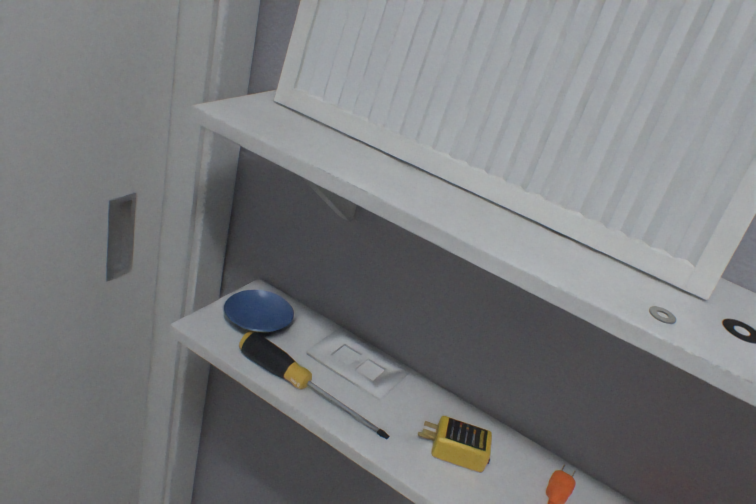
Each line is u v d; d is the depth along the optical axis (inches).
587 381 29.42
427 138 27.15
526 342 30.43
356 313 35.28
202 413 44.67
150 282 38.45
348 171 25.41
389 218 24.06
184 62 32.47
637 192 23.89
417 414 31.49
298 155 25.61
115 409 40.92
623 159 23.80
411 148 27.13
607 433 29.70
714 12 21.57
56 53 27.20
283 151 25.71
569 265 22.93
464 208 24.98
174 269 37.78
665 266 23.24
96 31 28.31
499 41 24.96
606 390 29.08
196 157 34.06
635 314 21.03
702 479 28.02
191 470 46.88
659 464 28.84
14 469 35.77
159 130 33.85
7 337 31.47
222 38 31.05
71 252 32.49
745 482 27.10
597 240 24.20
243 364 31.64
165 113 33.68
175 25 31.75
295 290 37.12
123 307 37.44
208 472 47.13
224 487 46.66
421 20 26.18
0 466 34.79
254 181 36.21
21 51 25.92
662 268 23.30
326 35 28.32
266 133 26.76
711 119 22.03
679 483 28.62
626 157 23.82
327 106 28.69
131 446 44.14
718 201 22.67
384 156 27.62
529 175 25.31
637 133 23.51
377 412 30.98
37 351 33.45
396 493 37.87
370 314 34.80
